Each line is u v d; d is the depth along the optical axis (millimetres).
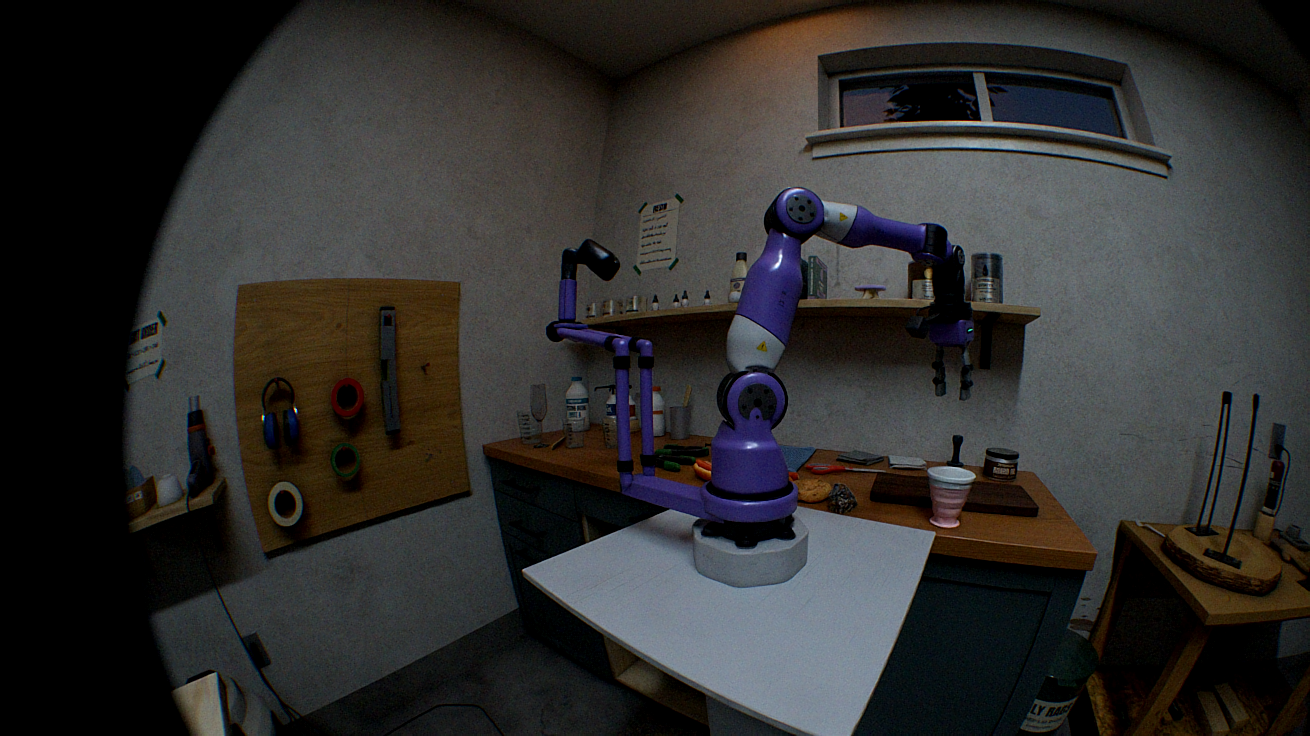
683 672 288
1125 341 861
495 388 1261
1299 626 512
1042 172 857
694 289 1398
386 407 809
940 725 712
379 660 762
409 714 781
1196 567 544
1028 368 1005
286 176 296
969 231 997
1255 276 571
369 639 744
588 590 395
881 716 768
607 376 1647
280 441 493
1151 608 904
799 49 1043
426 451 994
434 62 575
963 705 684
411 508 962
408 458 931
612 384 1538
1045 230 900
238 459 352
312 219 457
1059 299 928
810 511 675
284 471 507
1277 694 448
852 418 1249
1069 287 907
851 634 347
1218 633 762
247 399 369
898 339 1147
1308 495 531
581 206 1465
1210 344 720
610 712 1103
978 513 723
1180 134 575
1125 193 753
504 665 1205
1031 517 690
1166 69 486
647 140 1371
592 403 1715
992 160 912
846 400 1247
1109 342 884
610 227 1518
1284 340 546
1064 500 1014
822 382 1268
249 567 355
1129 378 874
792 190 395
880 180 1066
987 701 660
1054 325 949
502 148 1017
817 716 247
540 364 1445
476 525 1216
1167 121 583
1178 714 607
